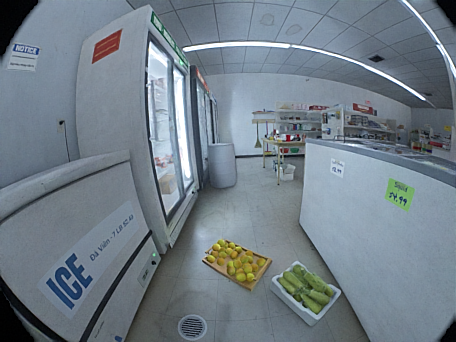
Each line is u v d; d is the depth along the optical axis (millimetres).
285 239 1206
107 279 407
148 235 845
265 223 1476
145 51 645
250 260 949
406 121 4753
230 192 2328
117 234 567
